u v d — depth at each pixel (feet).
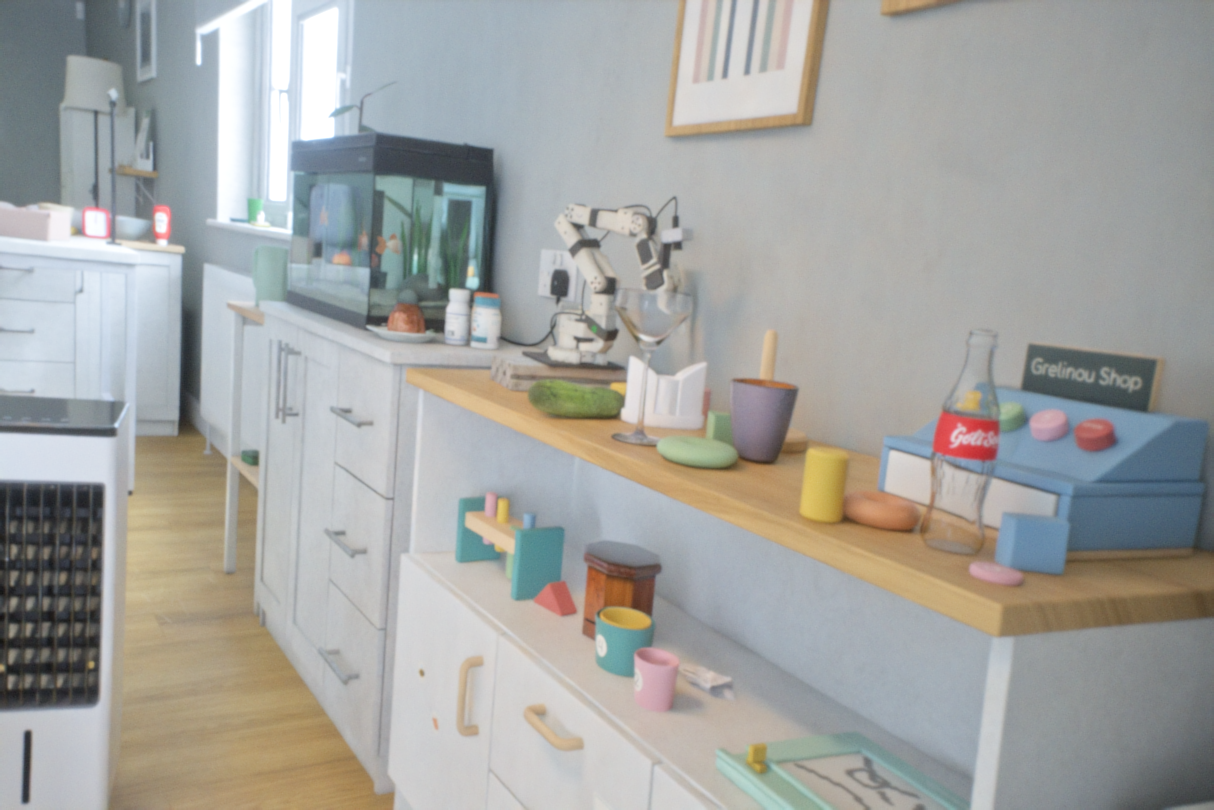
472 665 5.403
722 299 5.707
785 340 5.293
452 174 7.525
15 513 6.040
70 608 5.936
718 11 5.679
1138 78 3.873
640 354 6.371
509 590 5.913
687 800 3.952
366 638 6.912
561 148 7.180
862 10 4.897
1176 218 3.761
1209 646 3.236
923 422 4.591
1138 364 3.530
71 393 16.137
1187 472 3.445
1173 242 3.767
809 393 5.153
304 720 7.843
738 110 5.530
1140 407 3.524
